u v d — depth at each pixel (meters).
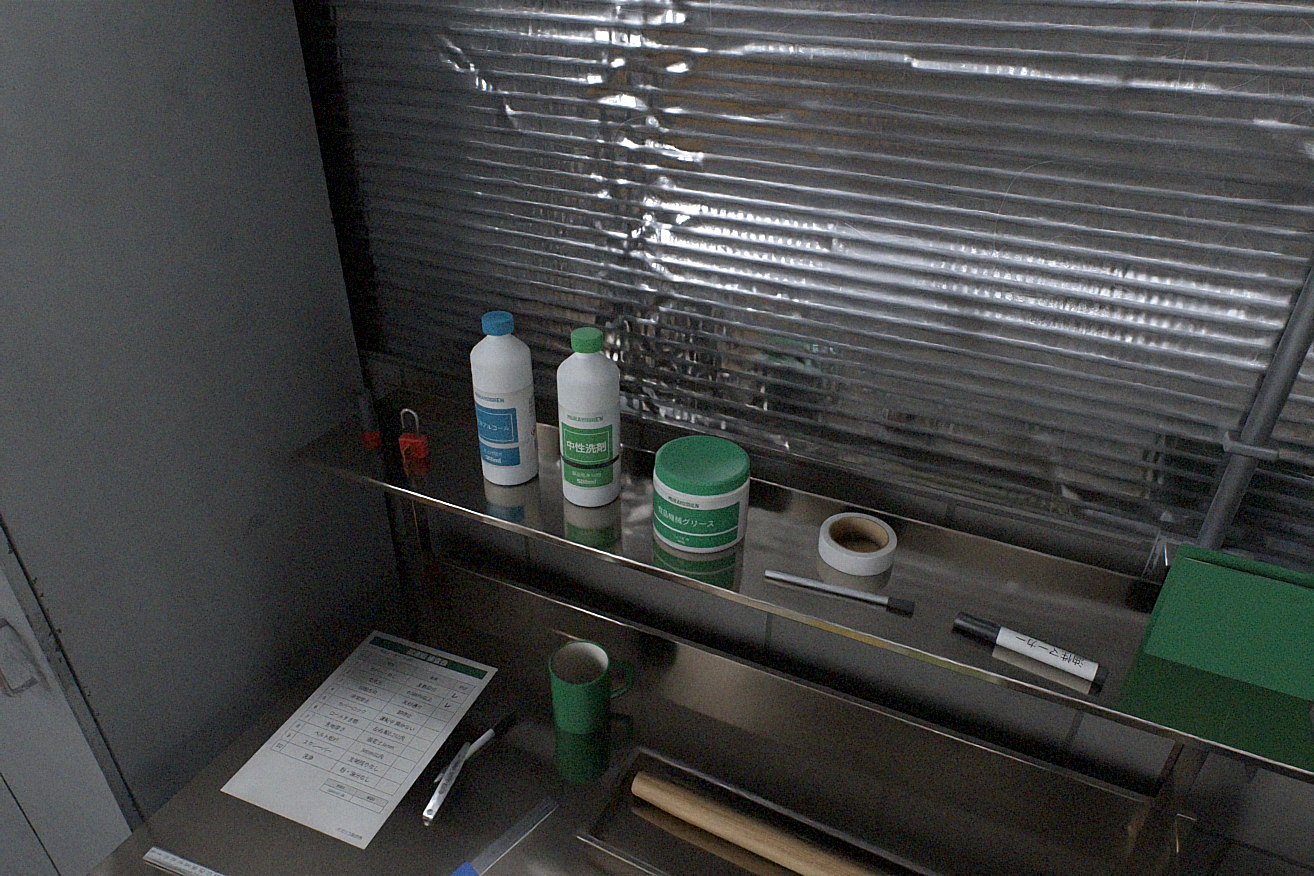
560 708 1.138
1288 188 0.743
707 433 1.130
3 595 0.930
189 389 1.047
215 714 1.207
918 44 0.813
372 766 1.104
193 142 0.977
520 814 1.048
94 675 1.019
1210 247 0.789
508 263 1.139
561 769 1.105
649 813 1.050
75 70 0.846
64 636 0.973
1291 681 0.776
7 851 1.472
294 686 1.342
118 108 0.892
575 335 0.932
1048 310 0.875
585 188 1.037
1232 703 0.772
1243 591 0.758
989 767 1.080
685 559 0.937
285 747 1.127
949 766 1.108
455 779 1.090
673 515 0.930
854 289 0.952
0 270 0.826
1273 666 0.777
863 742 1.149
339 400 1.287
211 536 1.129
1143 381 0.868
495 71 1.016
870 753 1.134
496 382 0.979
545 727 1.163
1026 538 1.004
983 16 0.780
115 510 0.994
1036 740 1.135
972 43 0.794
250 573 1.205
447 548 1.480
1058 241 0.841
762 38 0.870
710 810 1.016
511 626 1.329
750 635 1.269
